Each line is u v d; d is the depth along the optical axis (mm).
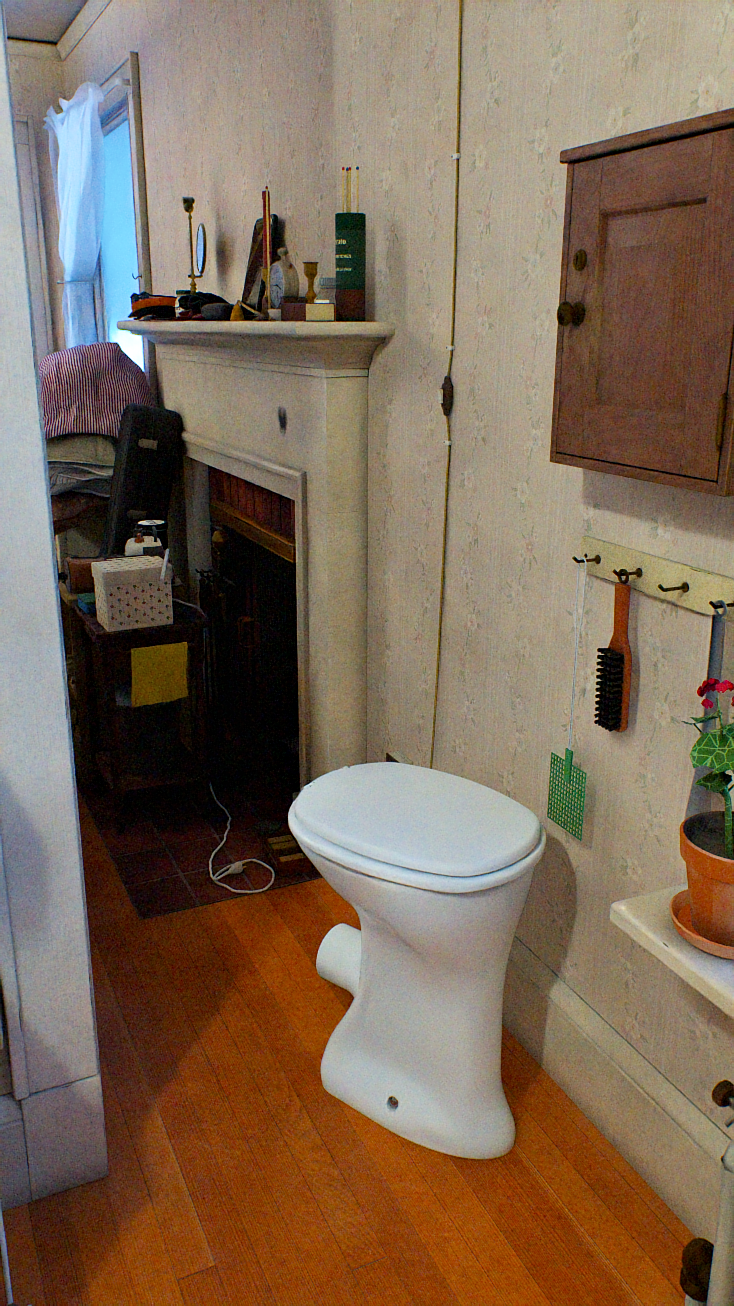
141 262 3760
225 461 2885
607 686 1502
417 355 2012
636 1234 1541
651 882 1556
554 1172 1650
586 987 1751
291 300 2317
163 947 2236
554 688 1725
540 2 1540
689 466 1215
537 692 1774
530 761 1822
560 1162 1670
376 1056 1768
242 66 2664
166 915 2356
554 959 1832
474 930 1529
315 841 1588
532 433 1692
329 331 2026
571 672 1675
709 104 1269
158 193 3516
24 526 1316
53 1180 1599
